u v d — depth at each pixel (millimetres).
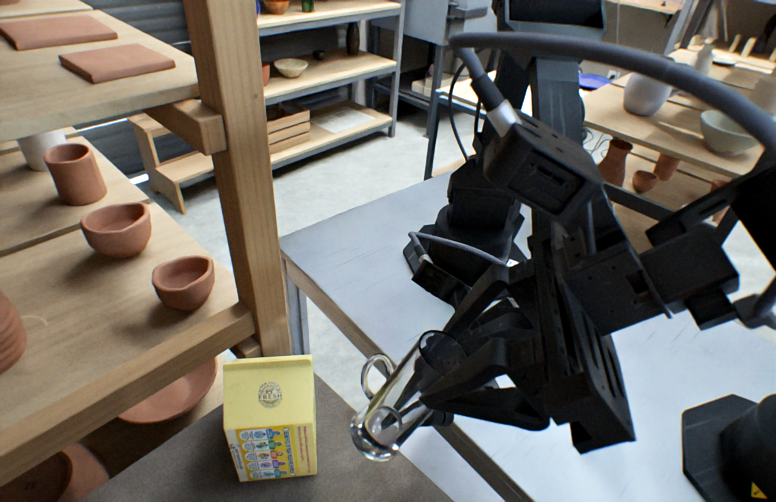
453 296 434
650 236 243
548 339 227
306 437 435
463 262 715
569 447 530
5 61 451
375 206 904
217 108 421
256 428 414
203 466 482
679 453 533
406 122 3702
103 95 400
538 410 235
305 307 890
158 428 832
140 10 2393
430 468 1241
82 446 777
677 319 711
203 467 481
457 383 246
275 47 3073
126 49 479
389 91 3578
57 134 884
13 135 353
